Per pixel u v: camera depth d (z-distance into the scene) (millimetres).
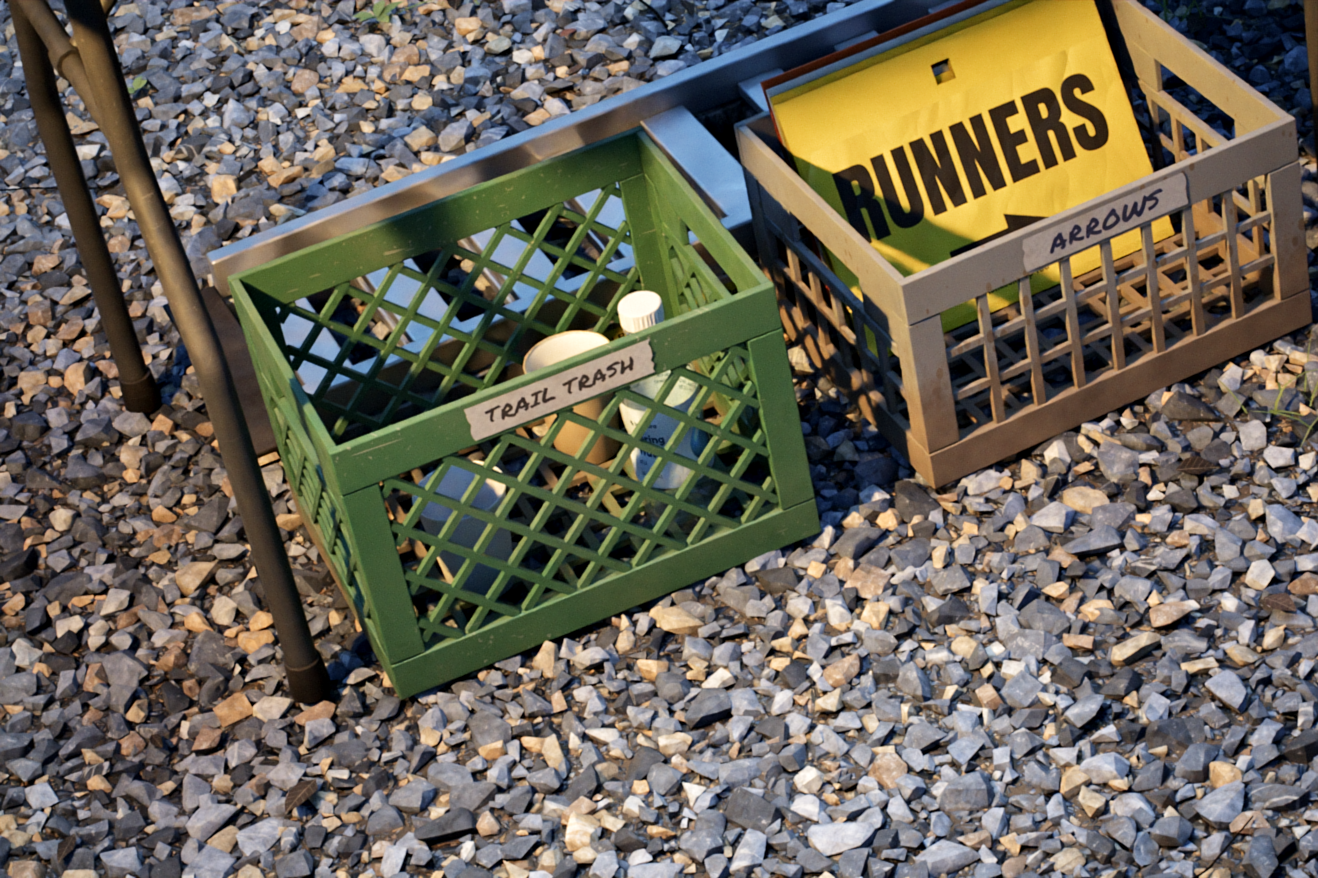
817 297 2881
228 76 3512
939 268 2681
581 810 2554
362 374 2855
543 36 3489
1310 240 2981
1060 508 2741
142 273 3259
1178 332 2884
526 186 2823
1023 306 2737
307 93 3465
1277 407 2807
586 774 2576
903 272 2921
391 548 2609
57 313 3225
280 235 3098
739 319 2630
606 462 2871
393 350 2853
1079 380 2800
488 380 2903
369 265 2801
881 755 2543
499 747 2621
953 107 2928
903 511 2772
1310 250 2971
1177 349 2829
